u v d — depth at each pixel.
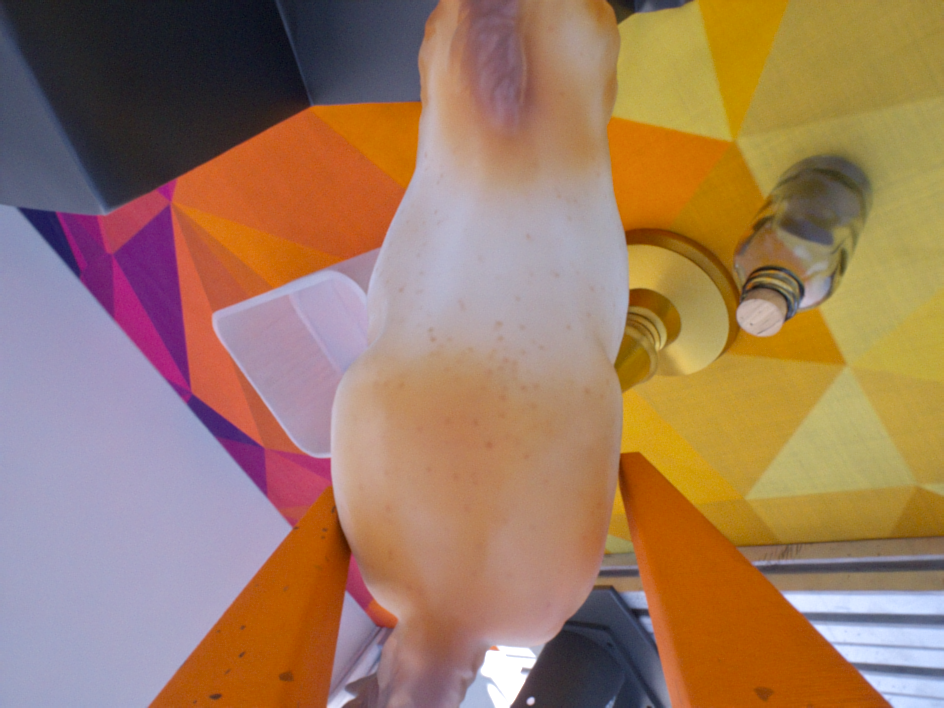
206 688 0.096
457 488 0.108
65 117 0.206
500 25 0.113
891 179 0.290
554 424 0.108
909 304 0.315
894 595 0.362
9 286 0.746
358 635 0.893
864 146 0.288
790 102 0.293
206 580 0.796
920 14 0.254
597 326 0.119
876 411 0.353
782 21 0.278
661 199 0.350
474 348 0.110
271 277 0.577
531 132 0.119
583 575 0.117
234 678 0.097
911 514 0.377
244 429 0.779
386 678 0.131
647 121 0.331
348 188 0.467
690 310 0.359
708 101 0.311
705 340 0.367
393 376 0.111
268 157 0.493
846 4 0.264
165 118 0.232
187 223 0.599
